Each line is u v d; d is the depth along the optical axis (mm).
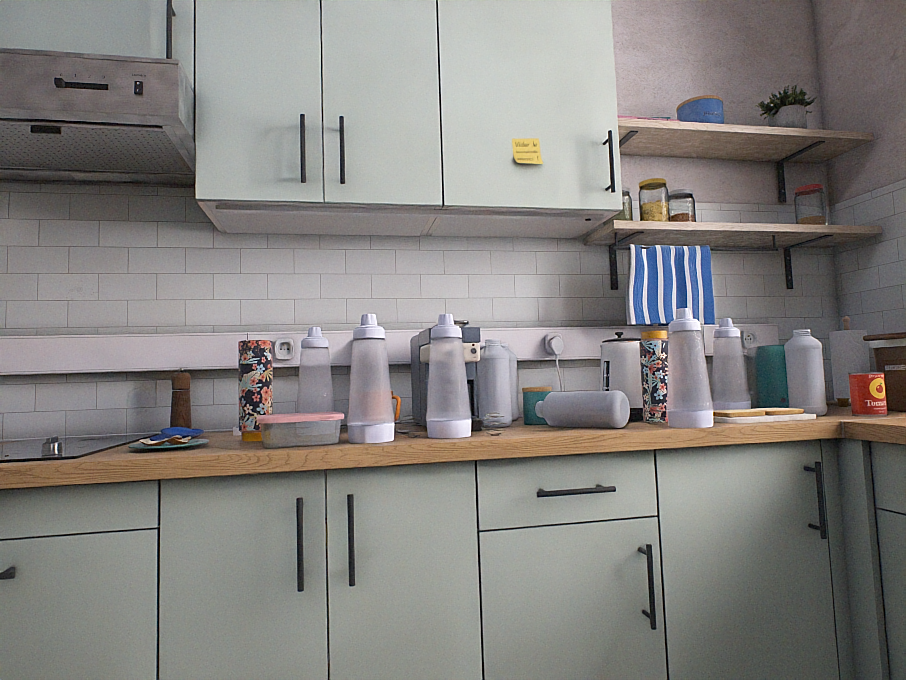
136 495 1091
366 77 1519
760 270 2068
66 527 1064
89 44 1396
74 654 1050
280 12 1491
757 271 2065
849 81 2064
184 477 1082
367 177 1498
